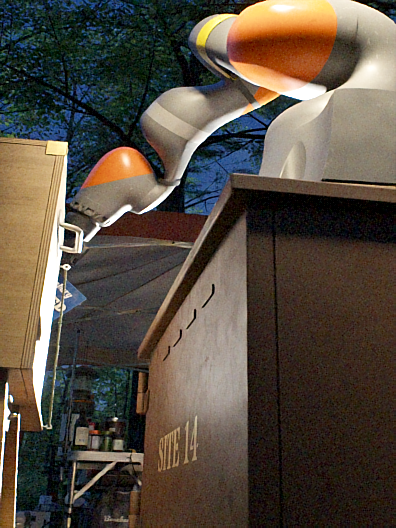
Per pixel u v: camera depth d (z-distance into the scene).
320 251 0.595
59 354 5.753
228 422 0.569
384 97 0.704
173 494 0.789
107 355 5.857
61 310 1.297
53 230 0.908
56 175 0.938
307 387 0.529
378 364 0.549
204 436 0.658
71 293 1.393
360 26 0.839
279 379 0.530
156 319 1.031
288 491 0.486
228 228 0.675
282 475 0.492
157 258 4.676
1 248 0.869
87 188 1.395
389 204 0.616
